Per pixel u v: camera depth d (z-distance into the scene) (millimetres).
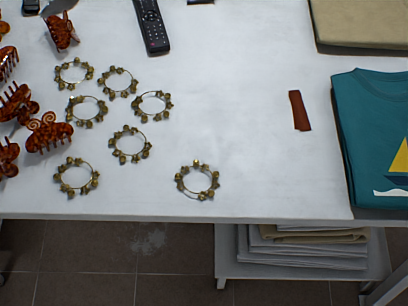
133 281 1768
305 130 1152
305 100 1195
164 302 1737
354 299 1772
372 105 1152
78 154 1094
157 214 1033
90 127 1130
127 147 1108
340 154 1124
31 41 1247
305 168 1102
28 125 1059
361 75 1198
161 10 1320
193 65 1232
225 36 1284
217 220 1047
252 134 1140
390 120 1131
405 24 1294
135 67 1221
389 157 1082
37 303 1716
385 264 1631
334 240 1533
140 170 1081
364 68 1252
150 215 1032
